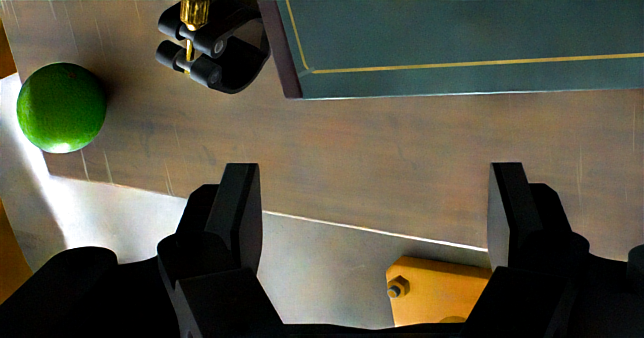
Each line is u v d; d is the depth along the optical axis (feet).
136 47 1.459
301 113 1.358
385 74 1.161
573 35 1.023
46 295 0.562
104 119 1.514
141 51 1.457
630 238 1.189
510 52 1.068
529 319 0.513
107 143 1.585
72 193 5.912
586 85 1.041
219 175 1.490
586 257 0.614
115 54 1.487
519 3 1.038
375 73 1.167
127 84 1.502
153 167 1.555
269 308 0.520
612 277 0.620
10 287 4.324
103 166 1.614
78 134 1.471
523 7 1.037
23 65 1.603
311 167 1.392
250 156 1.441
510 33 1.058
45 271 0.586
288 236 5.170
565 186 1.202
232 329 0.502
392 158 1.314
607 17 0.997
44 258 6.350
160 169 1.549
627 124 1.126
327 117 1.338
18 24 1.565
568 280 0.554
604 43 1.011
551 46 1.041
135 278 0.613
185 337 0.552
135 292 0.598
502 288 0.541
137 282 0.608
